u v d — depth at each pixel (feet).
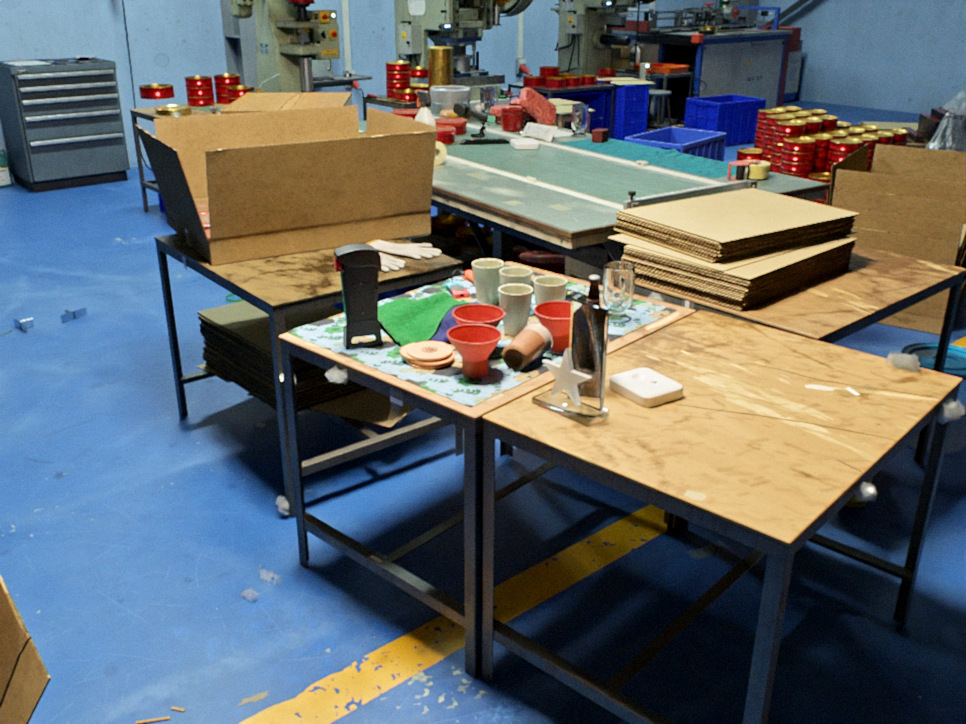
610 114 25.168
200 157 10.151
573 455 5.416
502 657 6.899
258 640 7.060
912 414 5.920
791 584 7.743
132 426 10.356
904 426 5.762
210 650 6.953
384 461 9.648
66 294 14.548
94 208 19.794
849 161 14.017
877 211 12.951
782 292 8.093
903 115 33.507
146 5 22.962
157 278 15.328
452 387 6.249
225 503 8.871
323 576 7.810
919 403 6.072
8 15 21.059
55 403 10.894
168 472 9.412
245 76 24.175
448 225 14.869
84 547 8.183
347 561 8.010
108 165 21.887
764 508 4.870
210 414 10.646
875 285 8.368
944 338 9.167
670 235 8.301
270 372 9.461
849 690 6.601
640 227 8.602
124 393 11.161
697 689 6.602
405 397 6.289
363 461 9.646
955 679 6.710
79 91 20.975
